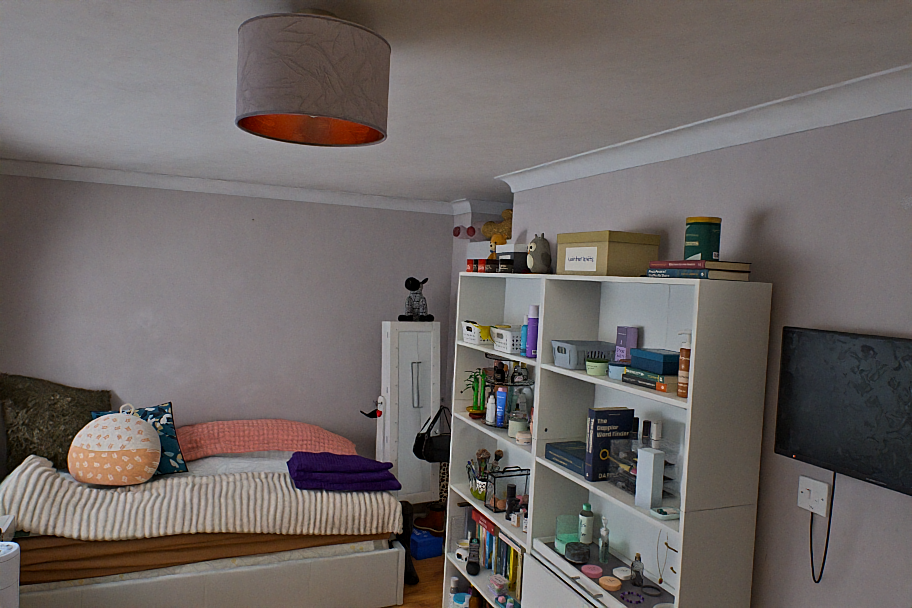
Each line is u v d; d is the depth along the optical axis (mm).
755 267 1910
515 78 1692
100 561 2987
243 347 4134
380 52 1294
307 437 3947
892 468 1444
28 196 3643
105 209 3793
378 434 4179
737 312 1785
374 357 4470
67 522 2929
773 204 1858
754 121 1893
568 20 1302
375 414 4226
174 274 3955
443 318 4651
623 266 2172
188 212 3966
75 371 3781
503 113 2053
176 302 3968
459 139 2471
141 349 3908
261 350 4178
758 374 1828
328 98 1217
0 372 3639
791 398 1685
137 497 3176
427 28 1381
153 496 3203
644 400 2293
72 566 2939
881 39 1319
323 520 3345
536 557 2451
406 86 1812
